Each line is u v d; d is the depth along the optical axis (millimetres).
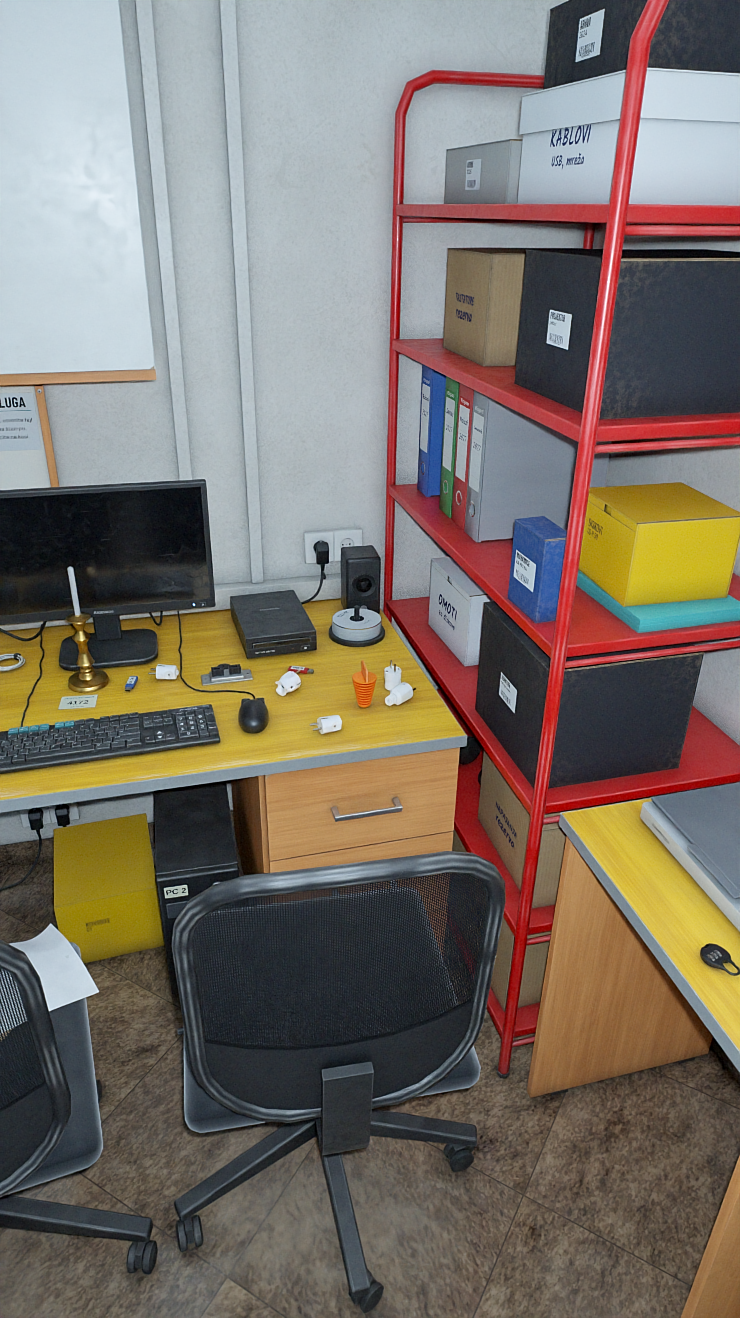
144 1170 1668
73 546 1855
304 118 1784
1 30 1316
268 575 2238
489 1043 1930
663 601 1475
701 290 1208
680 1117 1776
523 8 1793
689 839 1340
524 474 1760
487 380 1538
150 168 1742
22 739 1635
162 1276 1502
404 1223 1585
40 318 1511
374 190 1881
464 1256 1536
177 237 1825
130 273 1514
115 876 2110
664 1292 1487
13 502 1784
